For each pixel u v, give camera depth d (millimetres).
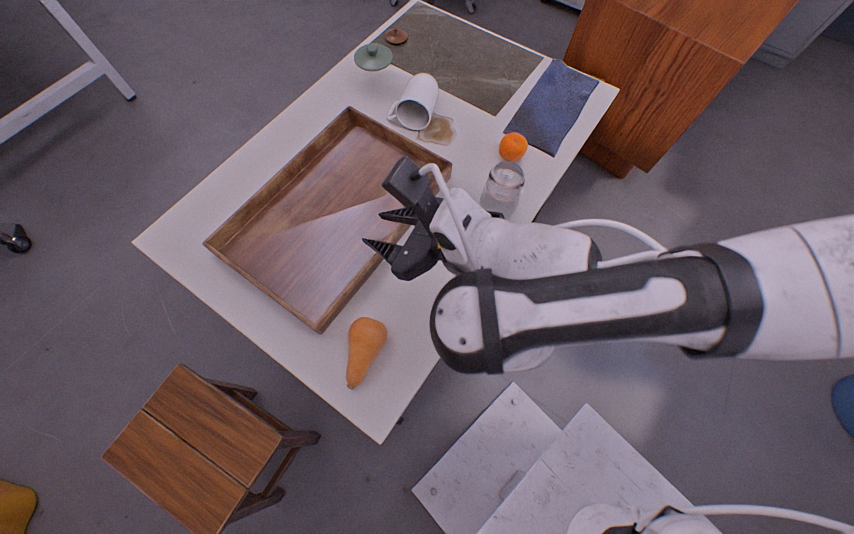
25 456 1262
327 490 1224
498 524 659
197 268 746
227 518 817
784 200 1698
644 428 1305
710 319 276
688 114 1266
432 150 872
